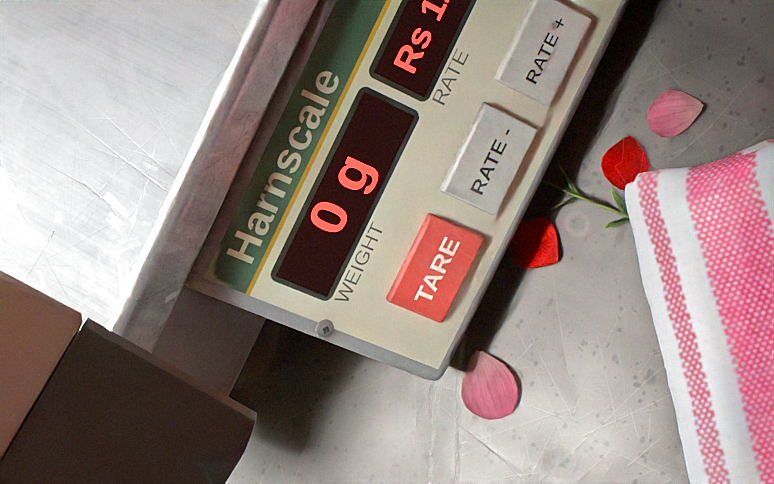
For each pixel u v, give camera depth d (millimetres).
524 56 470
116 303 438
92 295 442
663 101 490
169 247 436
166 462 72
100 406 73
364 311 482
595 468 492
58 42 457
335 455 539
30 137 459
